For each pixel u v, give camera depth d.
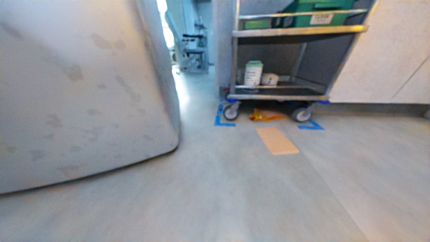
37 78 0.248
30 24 0.213
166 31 8.085
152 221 0.317
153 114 0.395
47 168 0.348
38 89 0.257
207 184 0.406
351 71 0.637
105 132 0.355
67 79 0.267
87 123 0.325
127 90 0.328
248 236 0.287
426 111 0.789
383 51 0.576
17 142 0.292
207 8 4.631
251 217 0.321
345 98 0.721
